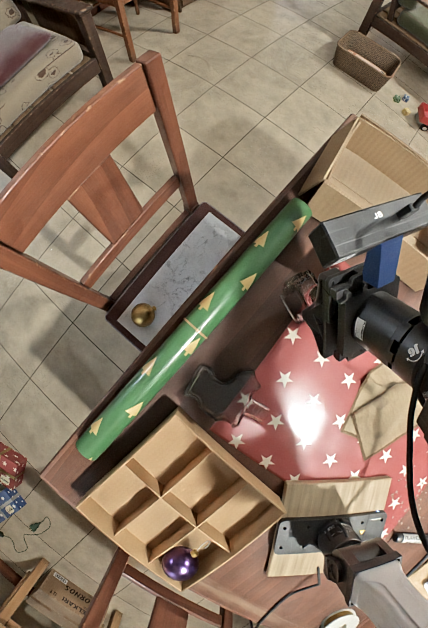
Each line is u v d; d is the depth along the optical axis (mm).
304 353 443
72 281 562
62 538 1091
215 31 1390
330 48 1386
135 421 431
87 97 1331
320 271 457
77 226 1250
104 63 1100
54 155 341
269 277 455
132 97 374
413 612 153
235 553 361
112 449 426
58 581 1009
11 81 894
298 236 463
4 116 936
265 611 388
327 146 461
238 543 379
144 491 416
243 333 446
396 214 213
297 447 427
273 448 427
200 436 387
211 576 399
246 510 412
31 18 1127
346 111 1328
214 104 1321
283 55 1370
